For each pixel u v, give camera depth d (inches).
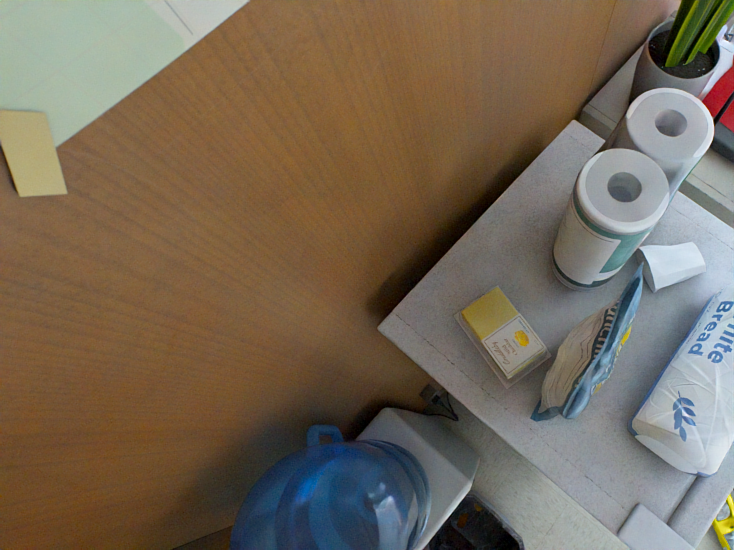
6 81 8.32
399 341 25.77
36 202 9.89
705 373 20.89
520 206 28.42
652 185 18.92
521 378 25.34
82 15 8.51
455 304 26.48
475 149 25.53
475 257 27.36
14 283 10.63
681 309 26.72
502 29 19.76
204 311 16.09
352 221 20.08
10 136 8.79
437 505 40.04
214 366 18.78
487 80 21.56
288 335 22.10
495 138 26.77
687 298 26.93
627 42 35.31
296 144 14.45
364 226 21.20
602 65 34.01
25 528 16.47
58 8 8.23
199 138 11.71
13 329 11.31
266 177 14.33
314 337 24.57
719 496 23.95
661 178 19.03
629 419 24.16
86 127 9.68
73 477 16.56
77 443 15.55
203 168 12.35
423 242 28.31
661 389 22.13
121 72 9.48
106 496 18.90
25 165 9.24
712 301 24.42
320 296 22.16
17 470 14.39
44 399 13.35
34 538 17.22
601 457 24.22
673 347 26.05
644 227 18.49
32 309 11.32
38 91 8.72
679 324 26.45
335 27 12.82
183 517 26.23
